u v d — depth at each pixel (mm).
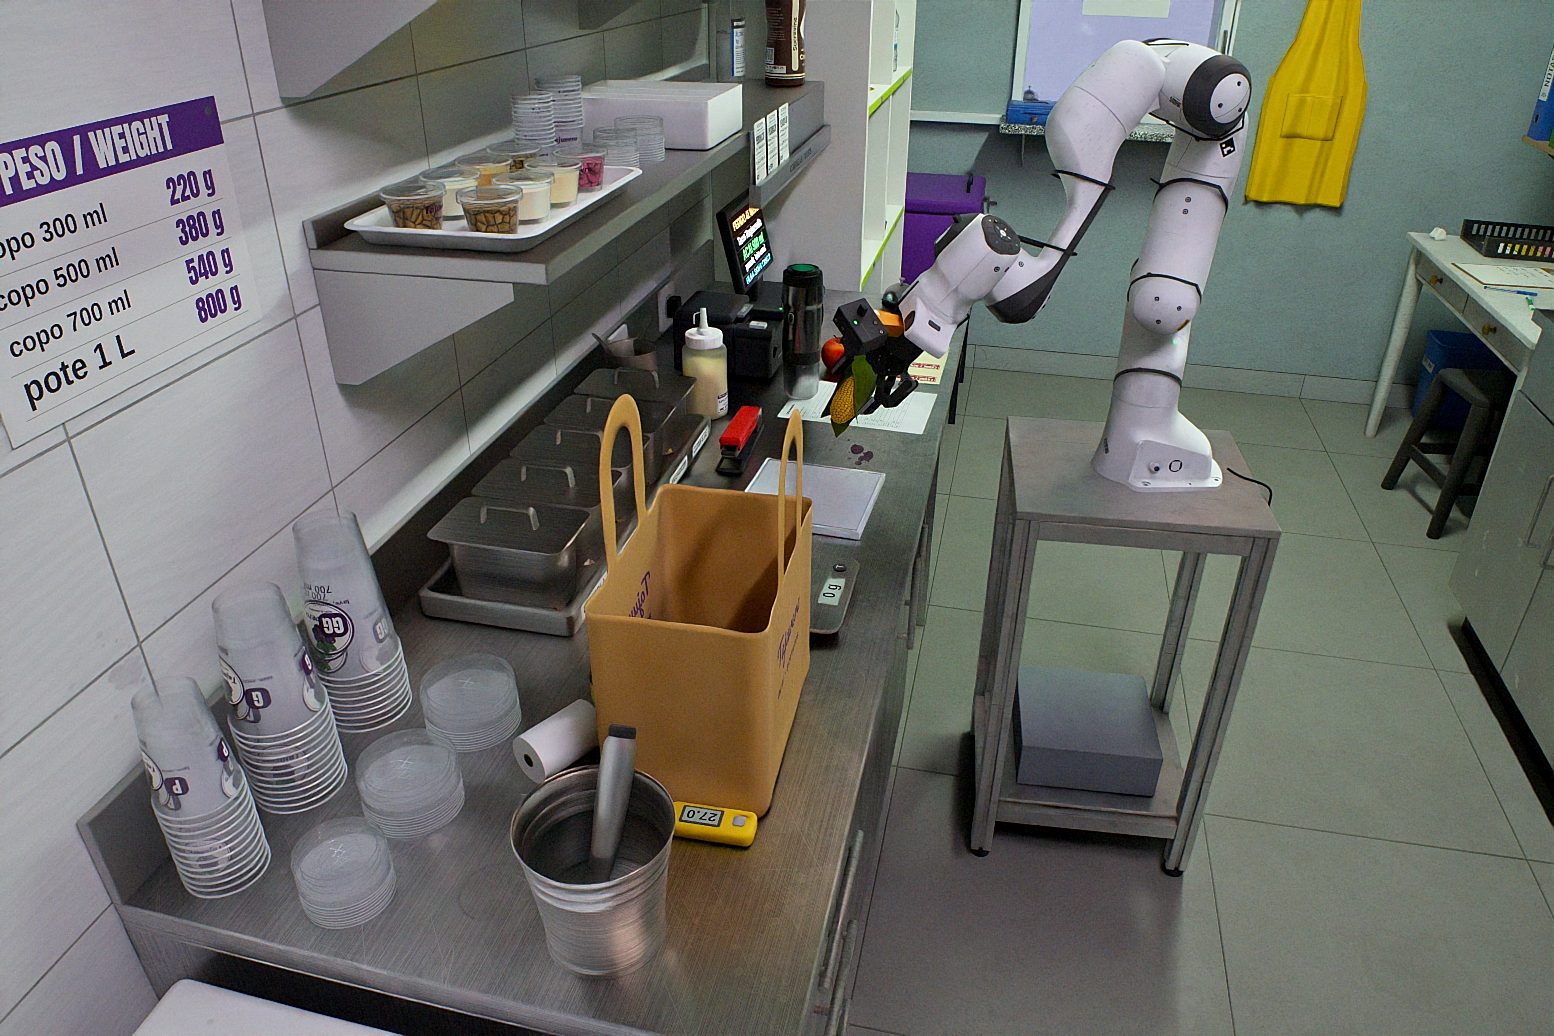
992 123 3960
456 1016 863
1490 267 3212
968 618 2869
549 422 1550
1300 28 3594
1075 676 2245
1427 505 3442
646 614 1122
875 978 1881
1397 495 3502
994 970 1895
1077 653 2732
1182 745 2423
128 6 818
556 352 1717
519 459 1444
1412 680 2630
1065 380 4366
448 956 870
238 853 963
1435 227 3816
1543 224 3718
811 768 1072
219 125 931
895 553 1439
